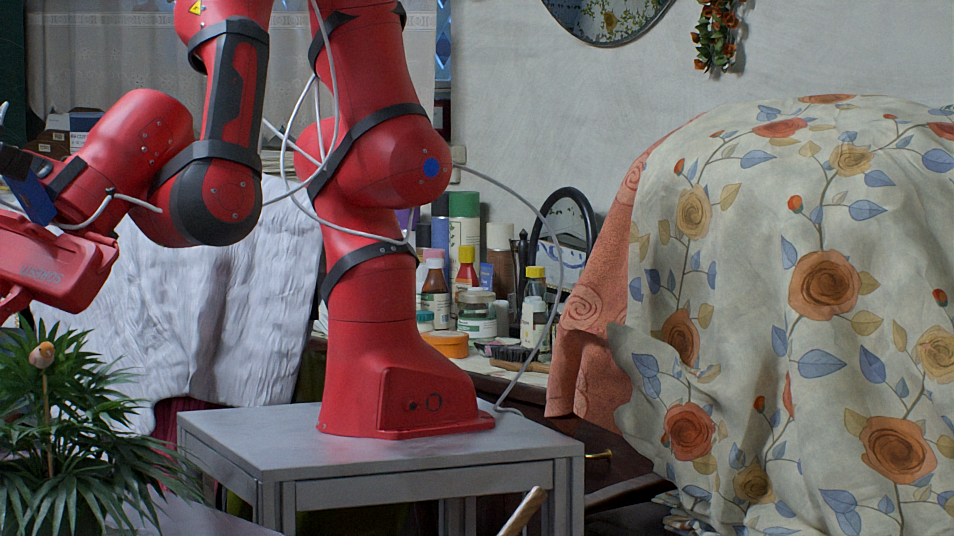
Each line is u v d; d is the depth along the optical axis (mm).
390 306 2681
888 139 2578
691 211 2685
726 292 2612
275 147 4789
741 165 2623
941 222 2482
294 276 3109
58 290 2287
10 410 2228
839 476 2414
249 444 2638
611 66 3867
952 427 2368
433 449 2607
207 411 2856
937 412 2417
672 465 2723
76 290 2287
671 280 2724
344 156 2650
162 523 2331
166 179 2386
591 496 3015
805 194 2525
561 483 2639
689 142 2743
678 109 3732
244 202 2359
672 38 3732
